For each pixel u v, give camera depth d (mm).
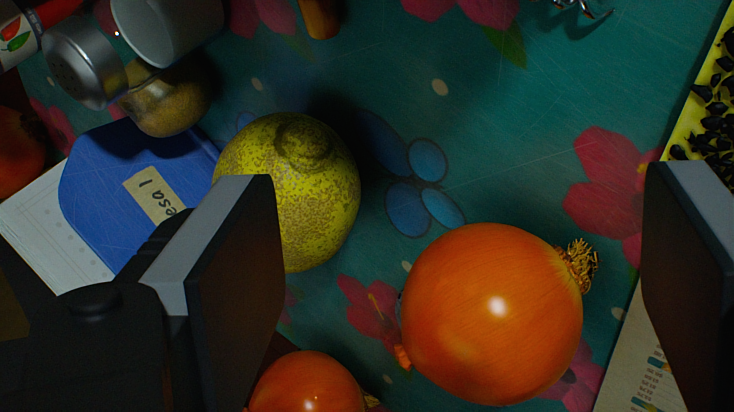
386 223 449
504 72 326
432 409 552
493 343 326
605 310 375
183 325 88
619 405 407
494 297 327
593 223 346
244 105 469
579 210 347
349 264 503
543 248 348
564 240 364
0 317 3247
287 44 407
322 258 417
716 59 256
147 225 493
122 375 61
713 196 100
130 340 76
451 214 406
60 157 720
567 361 344
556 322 332
